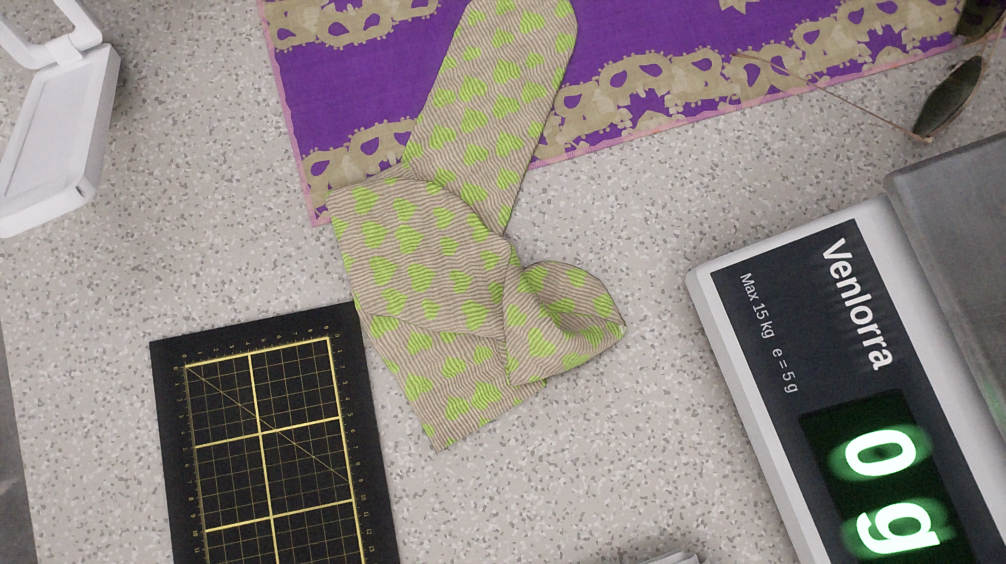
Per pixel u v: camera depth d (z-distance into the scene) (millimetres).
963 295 309
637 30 437
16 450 1260
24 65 407
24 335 402
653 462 391
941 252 313
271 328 401
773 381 356
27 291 407
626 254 412
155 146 423
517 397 393
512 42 430
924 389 326
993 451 317
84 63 408
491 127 421
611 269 410
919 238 318
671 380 399
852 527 339
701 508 386
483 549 382
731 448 392
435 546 382
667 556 370
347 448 389
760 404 359
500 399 393
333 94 428
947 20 439
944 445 323
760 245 360
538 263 408
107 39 435
